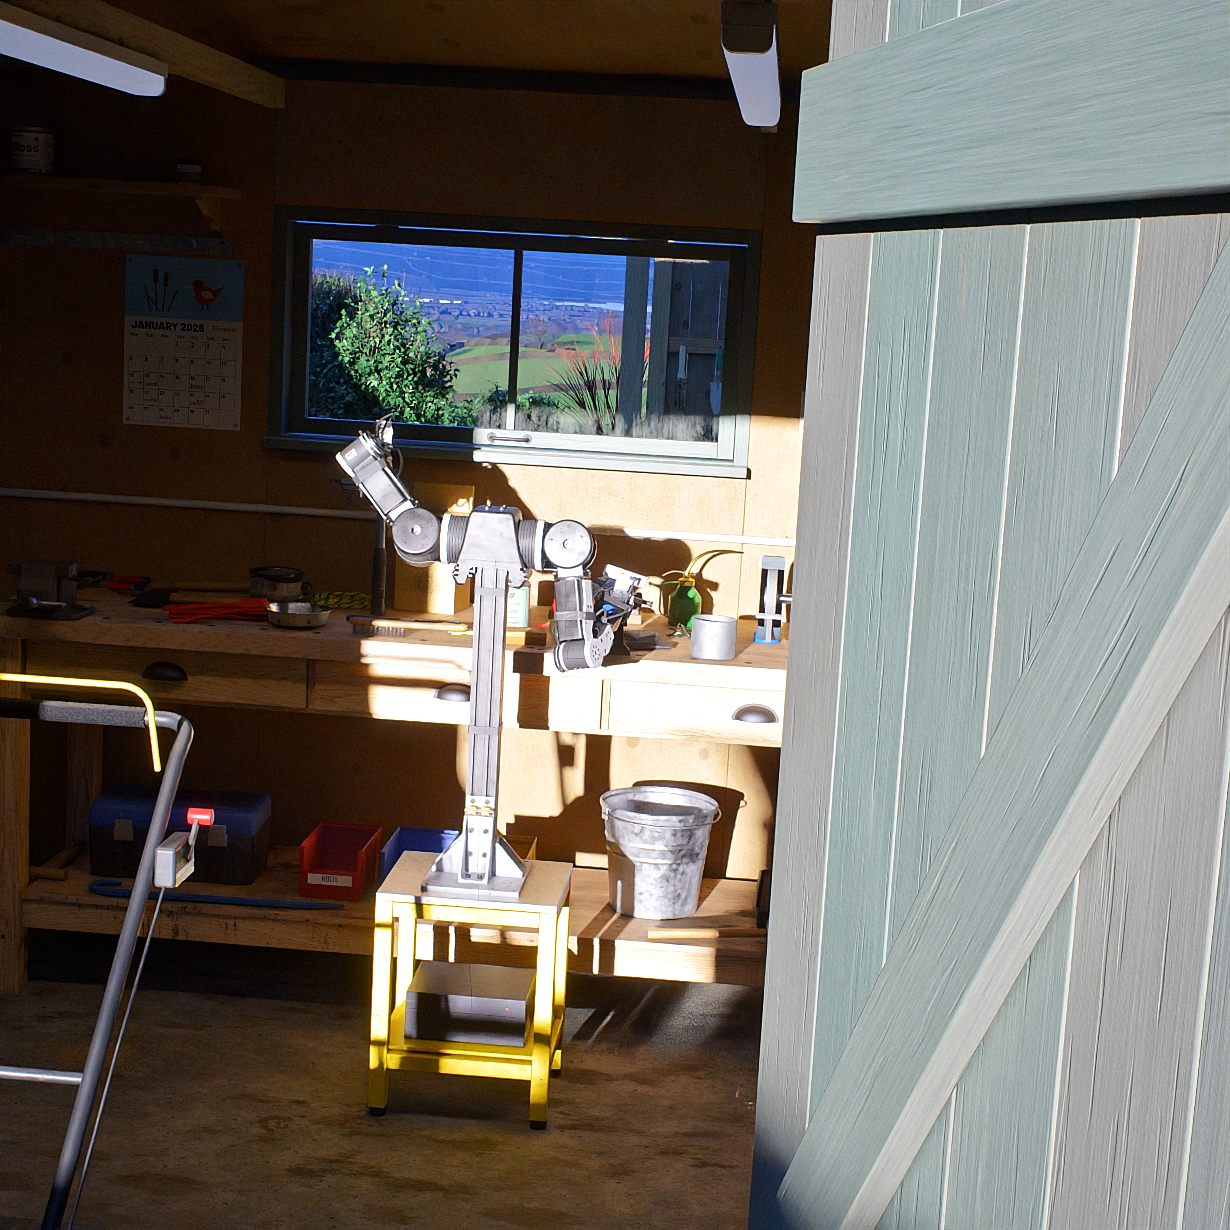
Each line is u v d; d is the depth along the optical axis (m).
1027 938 0.889
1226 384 0.693
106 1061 4.383
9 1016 4.610
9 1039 4.475
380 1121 4.151
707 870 5.193
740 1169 4.018
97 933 5.211
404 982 4.421
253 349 5.092
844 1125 1.098
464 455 5.016
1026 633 0.919
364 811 5.248
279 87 4.932
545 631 4.576
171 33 4.073
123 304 5.103
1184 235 0.774
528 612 4.705
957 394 1.016
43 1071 2.775
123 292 5.099
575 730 4.560
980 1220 0.956
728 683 4.443
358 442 4.188
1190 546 0.716
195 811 3.032
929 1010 0.970
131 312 5.104
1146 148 0.758
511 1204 3.810
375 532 5.135
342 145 4.997
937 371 1.046
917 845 1.058
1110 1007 0.821
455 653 4.486
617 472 5.059
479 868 4.217
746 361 4.990
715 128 4.913
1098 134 0.801
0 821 4.684
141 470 5.164
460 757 5.205
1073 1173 0.853
